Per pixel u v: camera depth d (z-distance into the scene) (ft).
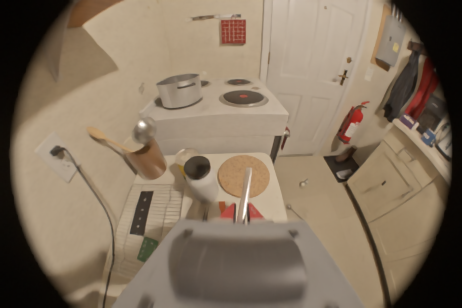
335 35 1.844
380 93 2.645
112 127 1.113
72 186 0.609
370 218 2.331
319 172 4.301
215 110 1.473
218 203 1.218
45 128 0.379
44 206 0.332
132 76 1.336
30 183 0.255
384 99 2.736
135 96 1.471
